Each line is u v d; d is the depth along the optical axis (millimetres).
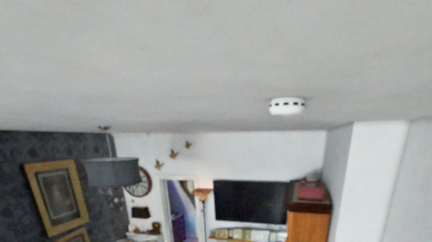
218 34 279
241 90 603
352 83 535
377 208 1915
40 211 3193
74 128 2517
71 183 3639
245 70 427
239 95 672
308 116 1336
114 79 483
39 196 3187
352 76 474
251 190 4040
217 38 290
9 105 831
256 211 4185
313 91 623
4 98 692
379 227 1967
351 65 402
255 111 1071
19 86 540
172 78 479
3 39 288
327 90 611
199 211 4528
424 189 1398
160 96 679
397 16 241
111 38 288
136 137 4280
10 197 2892
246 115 1251
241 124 2035
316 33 278
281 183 3874
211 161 4131
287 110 722
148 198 4701
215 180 4110
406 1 214
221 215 4377
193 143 4085
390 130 1699
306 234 2526
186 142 4091
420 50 335
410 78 493
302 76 471
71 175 3612
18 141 2923
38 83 513
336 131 2610
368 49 330
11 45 307
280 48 324
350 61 381
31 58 356
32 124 1834
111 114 1152
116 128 2588
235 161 4036
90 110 989
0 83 510
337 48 325
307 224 2482
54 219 3430
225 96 687
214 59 366
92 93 627
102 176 2119
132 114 1159
